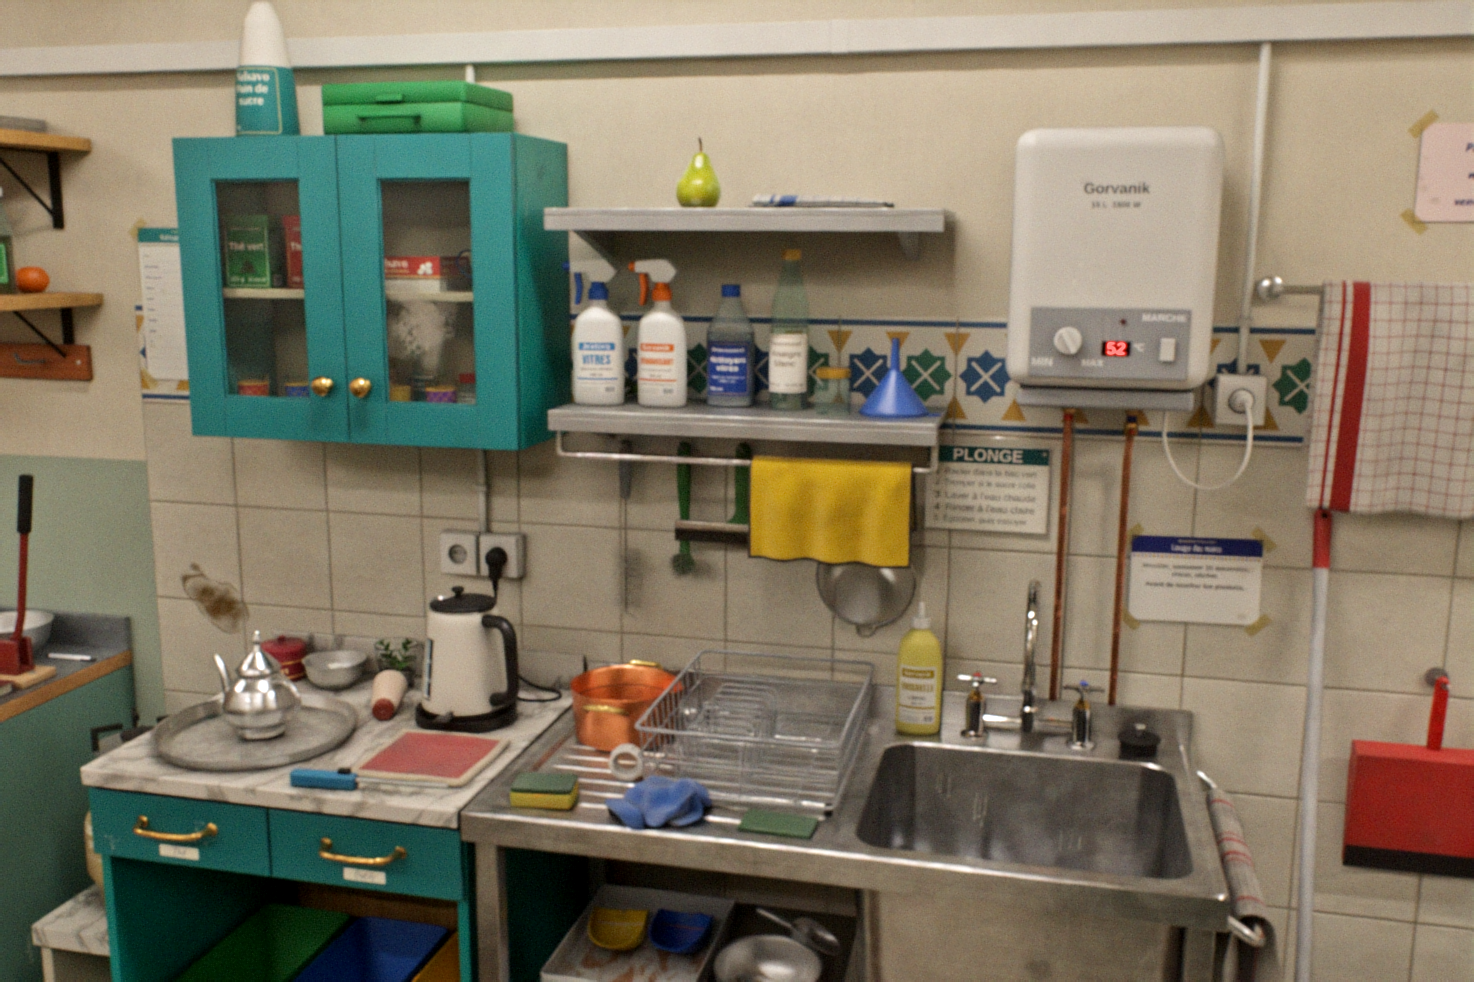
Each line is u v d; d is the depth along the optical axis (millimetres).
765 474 2180
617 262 2423
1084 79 2180
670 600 2510
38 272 2637
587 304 2450
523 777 2085
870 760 2234
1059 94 2193
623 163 2387
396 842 2076
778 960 2228
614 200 2403
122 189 2638
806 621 2454
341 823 2094
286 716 2293
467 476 2564
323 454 2630
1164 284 1971
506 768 2210
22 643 2606
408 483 2597
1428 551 2178
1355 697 2247
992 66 2210
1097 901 1812
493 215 2180
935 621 2395
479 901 2071
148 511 2756
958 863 1862
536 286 2285
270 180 2268
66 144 2565
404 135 2192
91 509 2789
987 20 2165
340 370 2295
